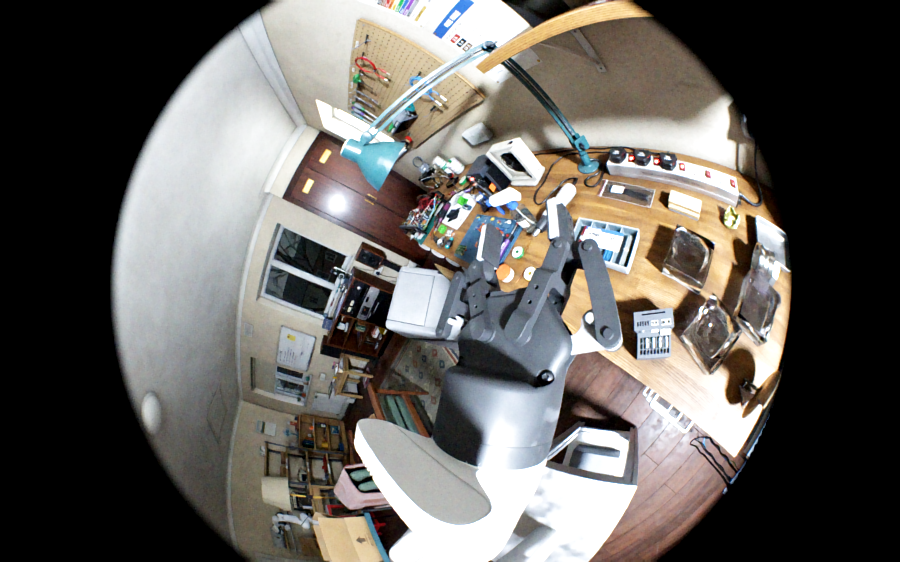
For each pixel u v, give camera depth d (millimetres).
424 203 1448
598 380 812
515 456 70
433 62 404
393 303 970
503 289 611
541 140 628
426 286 1001
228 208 948
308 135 1496
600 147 453
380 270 2760
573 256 102
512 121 607
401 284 1005
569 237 107
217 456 711
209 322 1070
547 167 627
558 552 149
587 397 819
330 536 348
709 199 161
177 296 499
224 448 1006
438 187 1401
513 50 134
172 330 436
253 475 1155
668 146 238
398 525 1216
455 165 1169
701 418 105
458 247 862
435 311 956
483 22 194
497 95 499
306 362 2714
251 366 2260
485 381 87
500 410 78
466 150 1023
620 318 324
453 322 159
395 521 1275
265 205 1679
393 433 91
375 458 62
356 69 490
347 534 421
